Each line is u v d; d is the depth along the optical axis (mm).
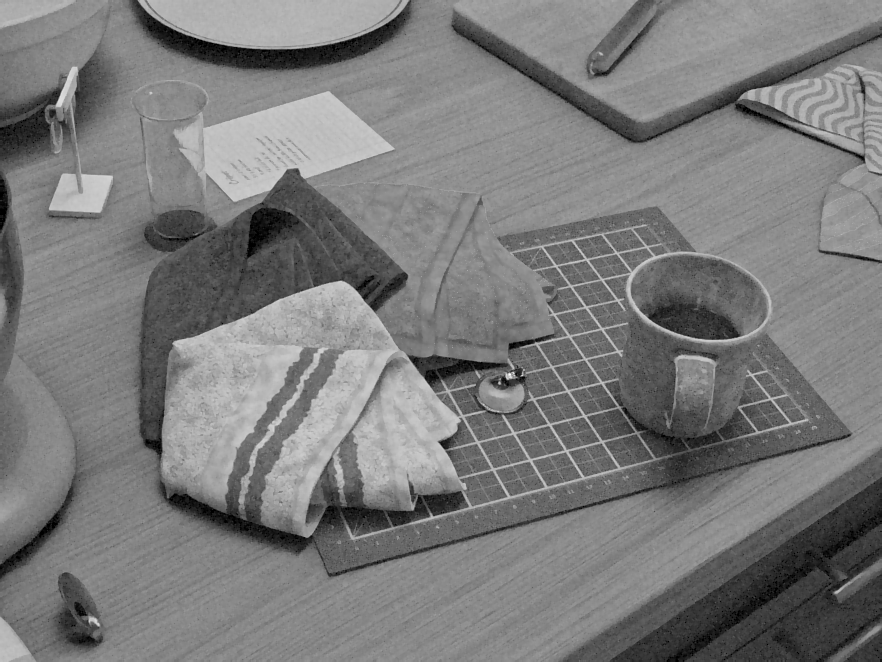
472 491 875
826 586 1084
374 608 806
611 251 1071
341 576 822
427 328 925
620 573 835
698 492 888
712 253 1080
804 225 1115
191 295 943
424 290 934
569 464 897
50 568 815
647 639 929
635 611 817
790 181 1161
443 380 951
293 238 937
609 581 830
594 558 843
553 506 869
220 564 824
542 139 1190
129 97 1206
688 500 883
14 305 770
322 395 861
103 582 810
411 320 925
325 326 897
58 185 1092
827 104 1225
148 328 943
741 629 1011
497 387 949
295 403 857
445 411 898
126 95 1208
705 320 941
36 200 1086
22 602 796
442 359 956
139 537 836
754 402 951
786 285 1055
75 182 1096
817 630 1152
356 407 861
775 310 1031
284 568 824
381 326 907
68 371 942
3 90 1082
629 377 912
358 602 808
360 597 811
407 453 853
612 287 1038
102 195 1085
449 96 1234
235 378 863
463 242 1000
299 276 926
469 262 982
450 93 1238
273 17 1313
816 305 1039
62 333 971
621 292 1034
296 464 828
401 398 892
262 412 853
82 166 1124
